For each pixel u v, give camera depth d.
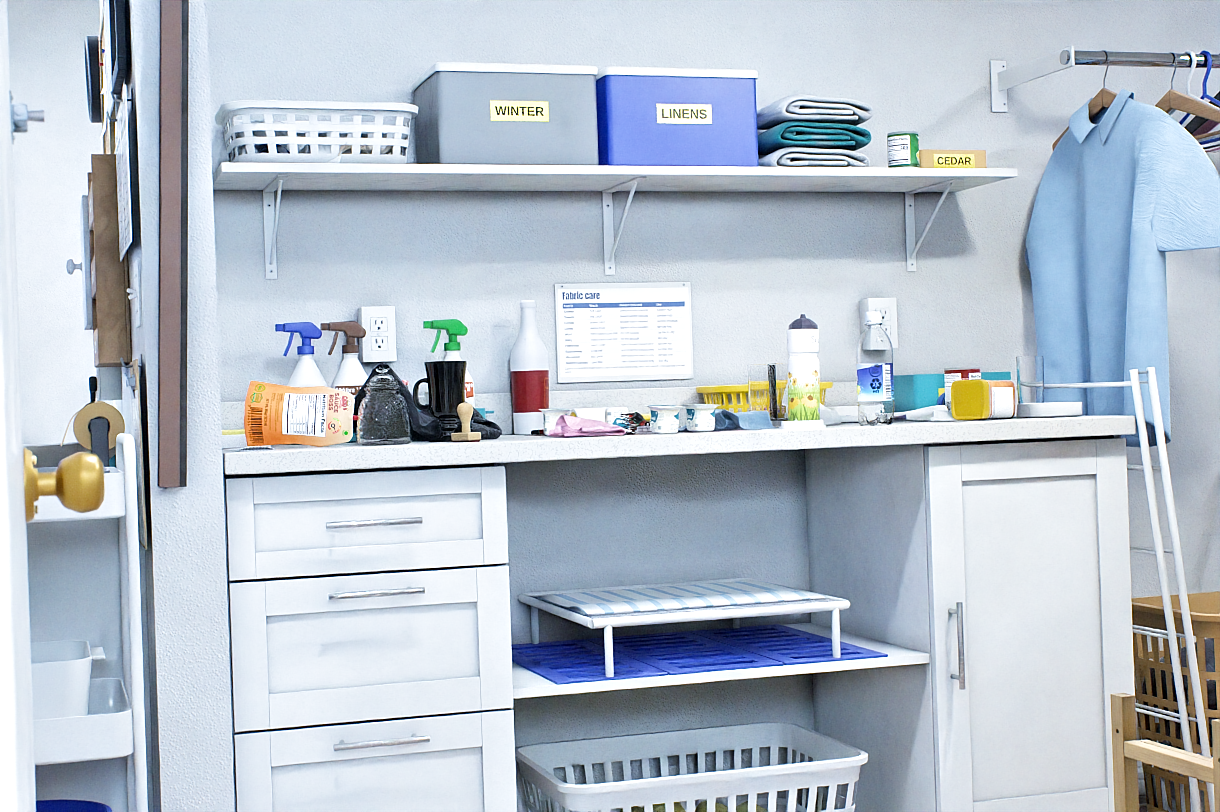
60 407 6.006
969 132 4.173
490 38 3.823
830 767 3.479
